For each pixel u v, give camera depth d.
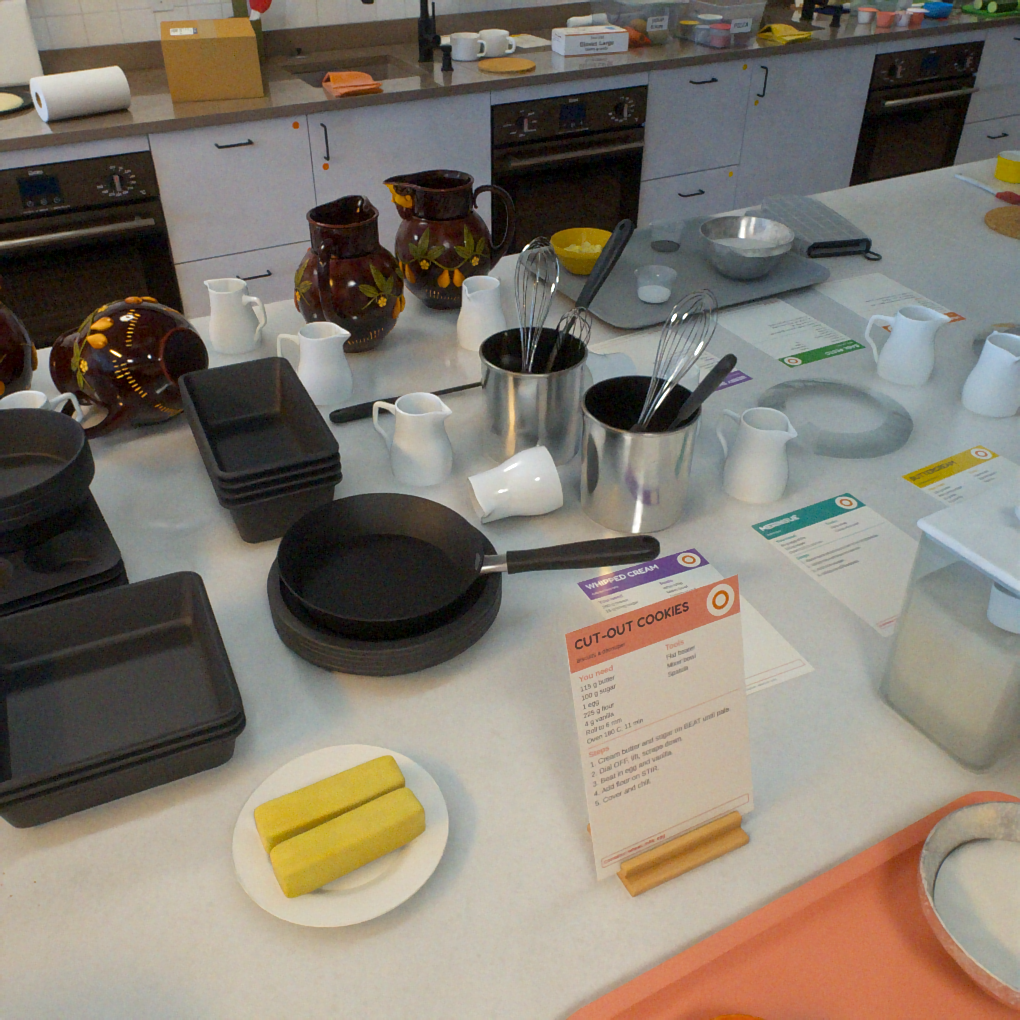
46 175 2.659
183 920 0.739
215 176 2.880
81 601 0.923
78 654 0.934
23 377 1.294
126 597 0.940
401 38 3.557
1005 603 0.782
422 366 1.459
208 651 0.911
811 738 0.884
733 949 0.700
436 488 1.202
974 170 2.242
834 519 1.152
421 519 1.049
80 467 0.998
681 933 0.732
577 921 0.739
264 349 1.502
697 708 0.758
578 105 3.319
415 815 0.768
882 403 1.375
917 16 3.895
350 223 1.469
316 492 1.092
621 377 1.149
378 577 0.998
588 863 0.780
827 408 1.363
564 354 1.222
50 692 0.895
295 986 0.698
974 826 0.735
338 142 3.002
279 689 0.930
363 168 3.082
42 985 0.698
